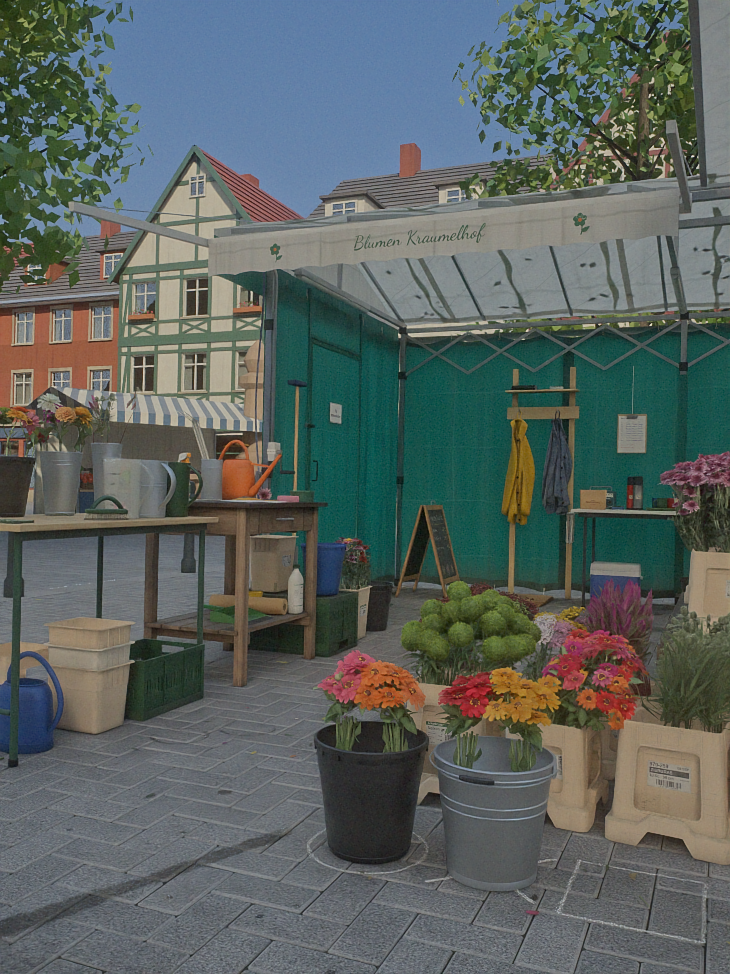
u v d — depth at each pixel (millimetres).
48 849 2032
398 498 7779
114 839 2100
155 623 3900
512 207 4047
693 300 6828
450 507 7668
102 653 2963
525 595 7022
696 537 3146
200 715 3253
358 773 1959
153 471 3320
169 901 1794
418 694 2030
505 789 1840
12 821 2201
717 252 6164
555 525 7308
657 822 2103
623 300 6960
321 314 6305
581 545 7237
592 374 7208
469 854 1881
